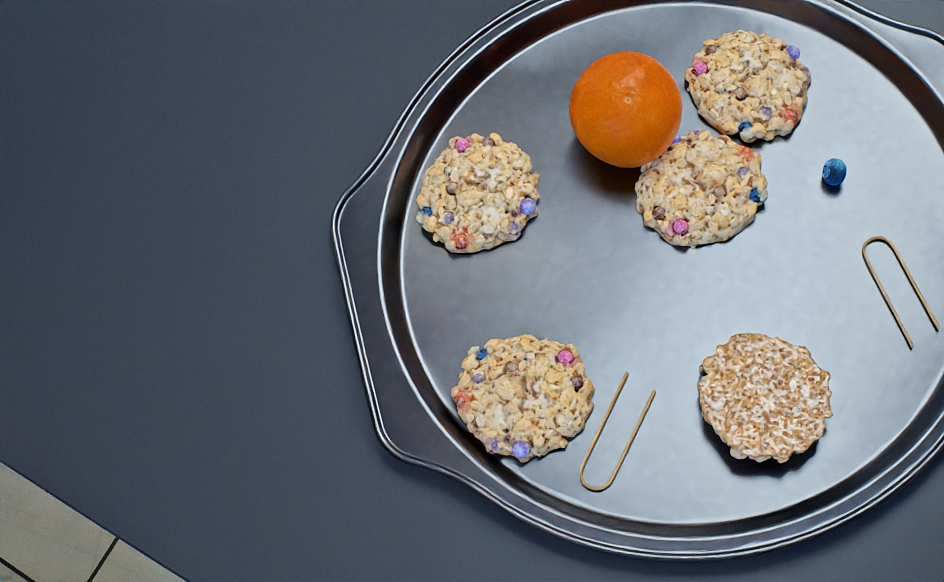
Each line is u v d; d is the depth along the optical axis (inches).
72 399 33.15
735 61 33.41
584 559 29.99
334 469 31.57
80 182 35.48
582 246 32.79
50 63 37.09
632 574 29.72
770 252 32.07
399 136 34.00
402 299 32.88
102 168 35.54
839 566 29.15
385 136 34.71
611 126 31.49
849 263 31.69
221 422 32.39
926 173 32.28
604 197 33.19
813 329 31.21
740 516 29.84
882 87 33.30
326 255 33.67
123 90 36.39
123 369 33.26
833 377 30.72
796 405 29.89
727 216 32.05
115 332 33.68
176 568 31.17
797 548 29.43
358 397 32.15
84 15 37.55
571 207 33.21
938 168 32.28
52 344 33.80
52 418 33.03
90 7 37.63
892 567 28.97
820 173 32.65
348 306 32.37
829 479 29.86
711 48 33.75
